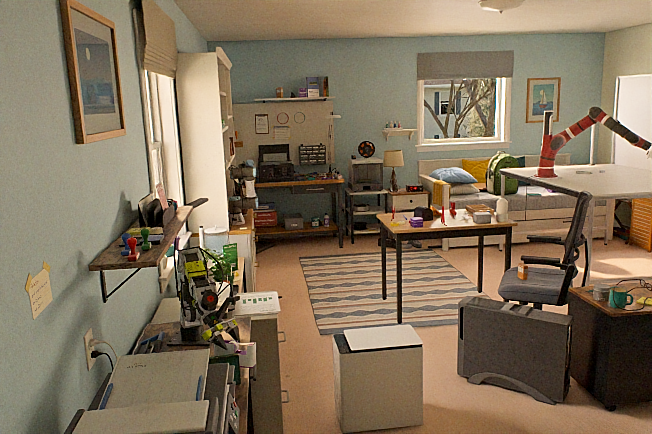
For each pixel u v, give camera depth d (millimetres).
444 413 2995
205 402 1334
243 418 1687
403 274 5395
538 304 3529
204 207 3900
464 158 7052
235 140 6704
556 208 6293
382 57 6734
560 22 5890
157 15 2973
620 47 6719
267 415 2620
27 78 1375
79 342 1638
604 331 2868
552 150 5045
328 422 2949
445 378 3370
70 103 1678
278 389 2600
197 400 1364
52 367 1428
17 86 1315
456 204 6147
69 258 1595
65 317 1538
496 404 3065
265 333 2537
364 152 6688
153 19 2848
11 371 1204
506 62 6874
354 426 2829
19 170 1300
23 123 1337
